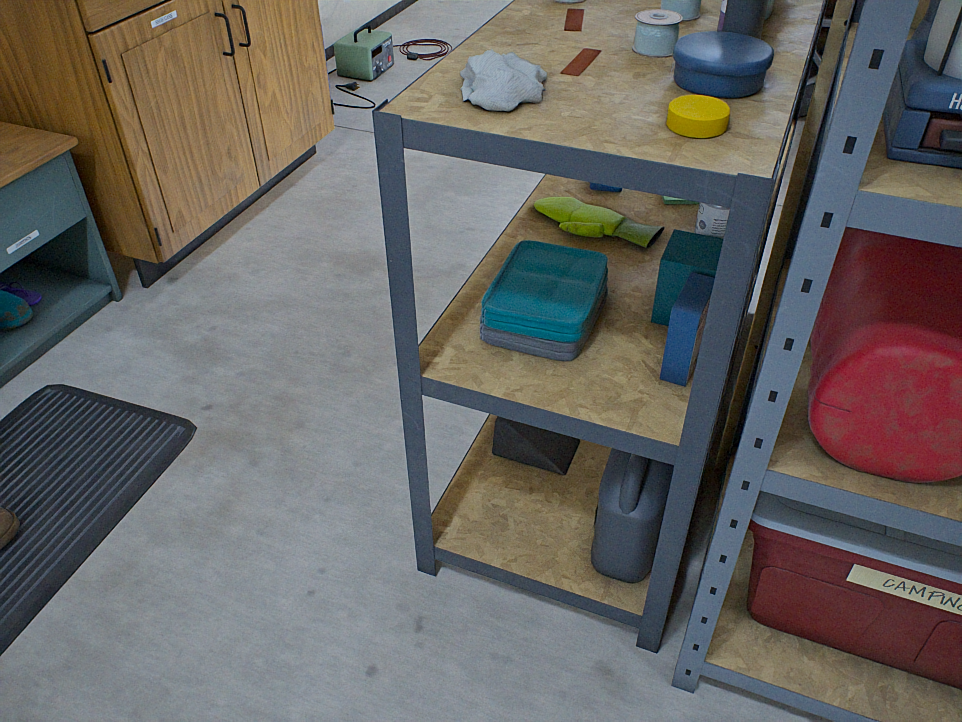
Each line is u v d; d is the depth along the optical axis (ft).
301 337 6.819
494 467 5.303
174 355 6.644
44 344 6.637
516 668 4.551
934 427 2.980
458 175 9.000
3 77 6.392
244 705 4.393
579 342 4.016
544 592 4.678
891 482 3.211
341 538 5.237
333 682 4.491
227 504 5.454
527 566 4.716
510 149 3.001
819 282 2.677
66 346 6.738
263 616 4.806
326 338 6.808
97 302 7.061
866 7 2.148
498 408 3.879
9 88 6.442
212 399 6.241
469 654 4.617
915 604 3.744
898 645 4.023
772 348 2.900
